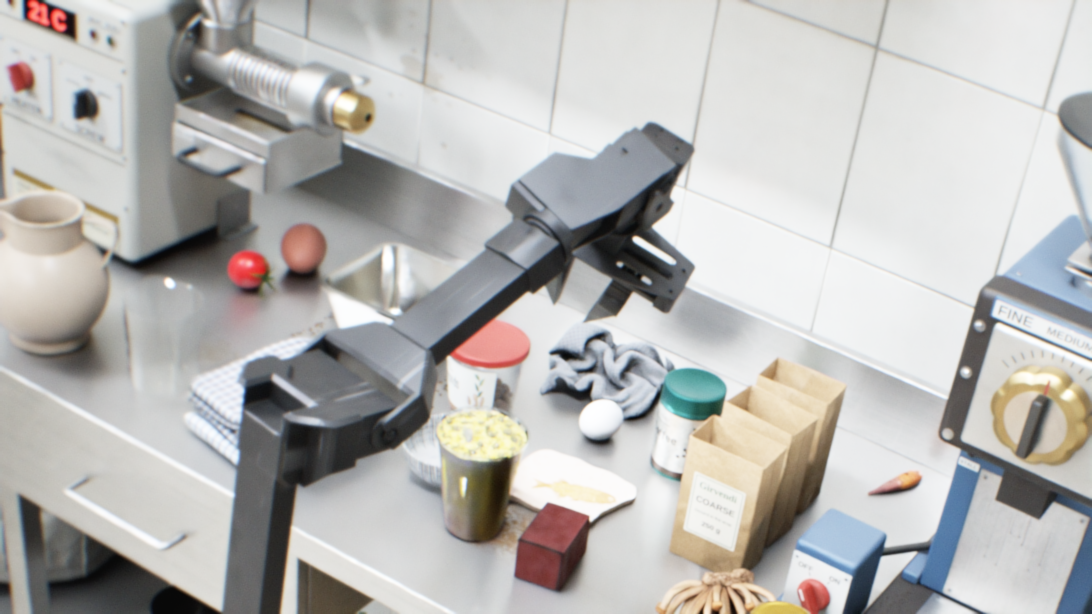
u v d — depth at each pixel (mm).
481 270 1182
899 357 2002
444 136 2176
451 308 1161
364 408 1094
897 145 1870
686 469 1737
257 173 1908
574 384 1987
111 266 2065
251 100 2018
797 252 2001
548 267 1194
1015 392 1490
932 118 1834
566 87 2047
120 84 1908
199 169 1900
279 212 2252
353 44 2176
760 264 2034
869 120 1872
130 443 1790
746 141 1962
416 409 1114
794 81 1894
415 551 1725
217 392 1782
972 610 1761
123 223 2022
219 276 2091
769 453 1745
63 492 1878
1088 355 1472
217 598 1885
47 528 2321
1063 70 1735
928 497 1979
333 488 1784
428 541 1742
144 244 2049
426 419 1128
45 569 2139
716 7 1897
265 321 2025
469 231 2205
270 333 2005
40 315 1825
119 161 1973
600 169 1221
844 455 2019
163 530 1876
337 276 1985
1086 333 1466
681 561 1794
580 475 1869
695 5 1908
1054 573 1687
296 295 2086
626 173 1226
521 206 1212
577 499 1832
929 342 1972
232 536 1133
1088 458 1515
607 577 1749
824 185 1940
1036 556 1688
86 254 1849
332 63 2209
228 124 1954
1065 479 1538
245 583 1140
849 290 1991
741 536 1747
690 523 1769
